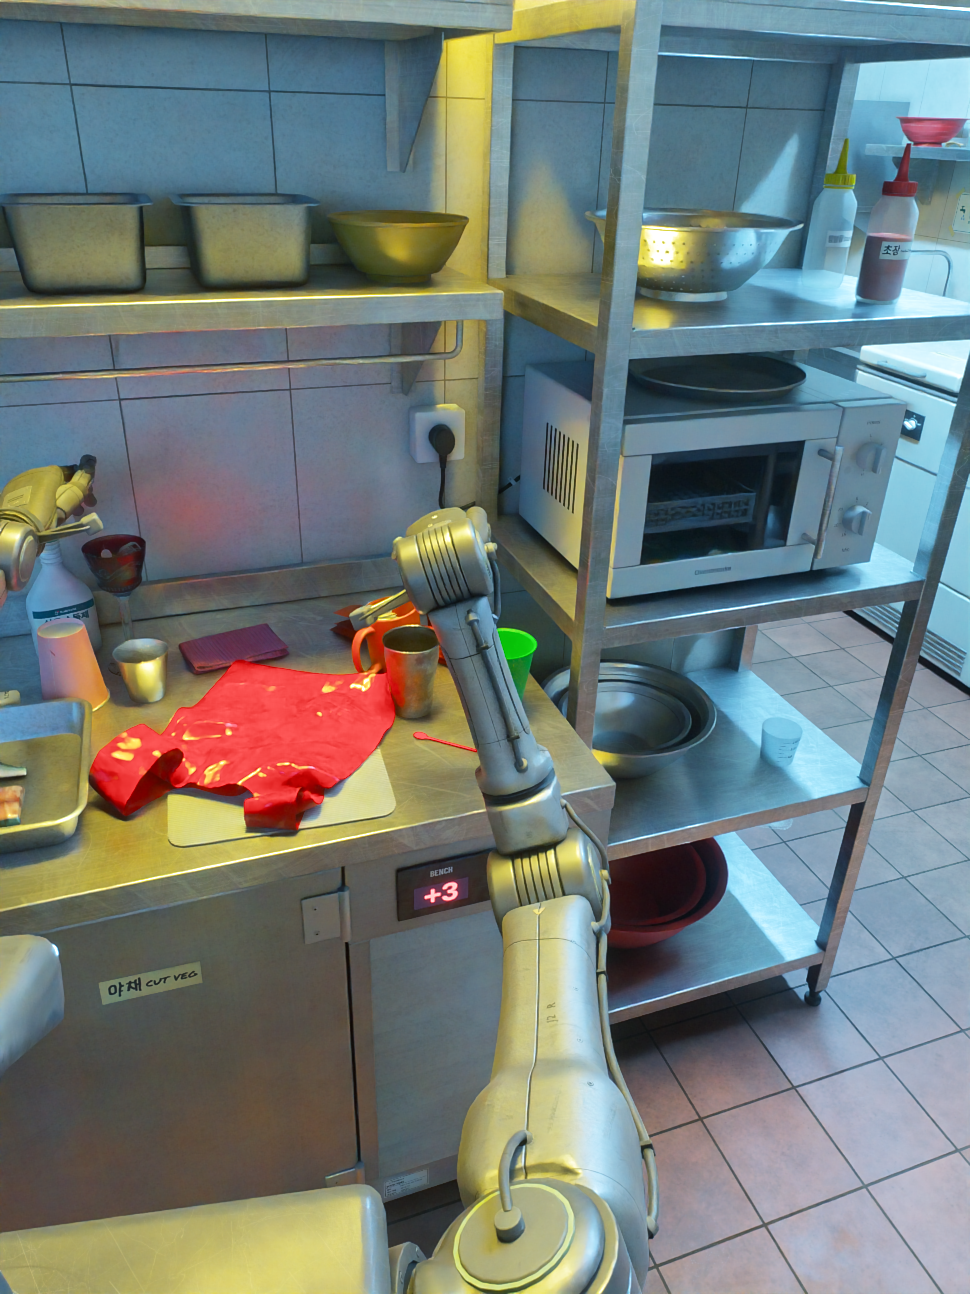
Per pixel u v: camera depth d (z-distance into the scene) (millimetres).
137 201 1220
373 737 1268
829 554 1488
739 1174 1652
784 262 1679
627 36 1005
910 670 1594
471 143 1417
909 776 2679
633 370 1483
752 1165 1667
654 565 1384
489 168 1409
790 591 1458
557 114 1440
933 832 2468
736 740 1816
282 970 1169
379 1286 463
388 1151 1412
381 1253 478
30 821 1114
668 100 1485
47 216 1095
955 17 1105
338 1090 1304
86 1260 468
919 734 2866
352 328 1482
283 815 1093
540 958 787
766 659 3243
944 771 2704
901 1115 1759
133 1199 1266
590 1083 630
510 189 1466
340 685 1383
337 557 1649
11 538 983
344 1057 1278
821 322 1231
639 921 1782
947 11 1099
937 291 3848
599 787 1202
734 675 2029
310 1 1034
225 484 1526
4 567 980
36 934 1026
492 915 1260
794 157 1597
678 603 1412
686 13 1004
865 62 1499
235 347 1437
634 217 1083
